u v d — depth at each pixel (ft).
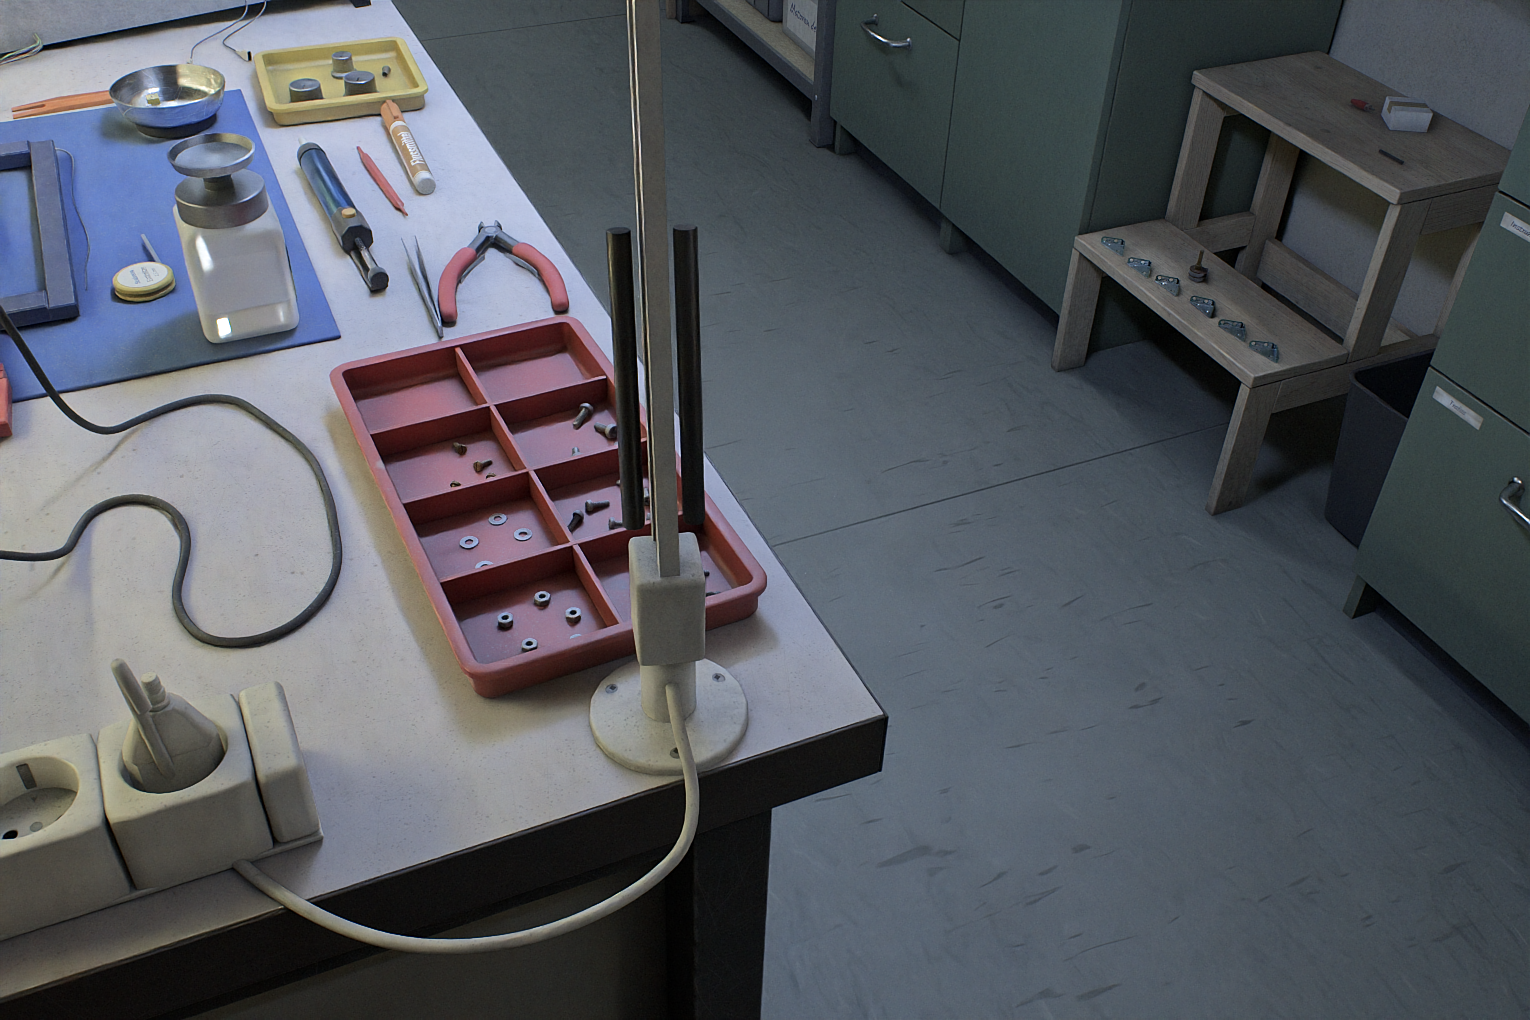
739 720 2.021
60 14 3.848
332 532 2.323
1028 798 5.312
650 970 2.513
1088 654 5.919
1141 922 4.898
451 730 2.014
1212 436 7.166
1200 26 6.705
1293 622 6.107
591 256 8.418
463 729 2.016
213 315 2.698
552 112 10.008
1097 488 6.803
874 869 5.042
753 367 7.537
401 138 3.418
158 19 3.973
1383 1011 4.652
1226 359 6.297
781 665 2.133
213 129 3.514
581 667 2.098
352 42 3.850
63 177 3.291
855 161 9.526
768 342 7.733
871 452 6.977
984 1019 4.593
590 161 9.413
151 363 2.699
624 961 2.462
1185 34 6.696
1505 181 4.828
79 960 1.709
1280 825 5.244
